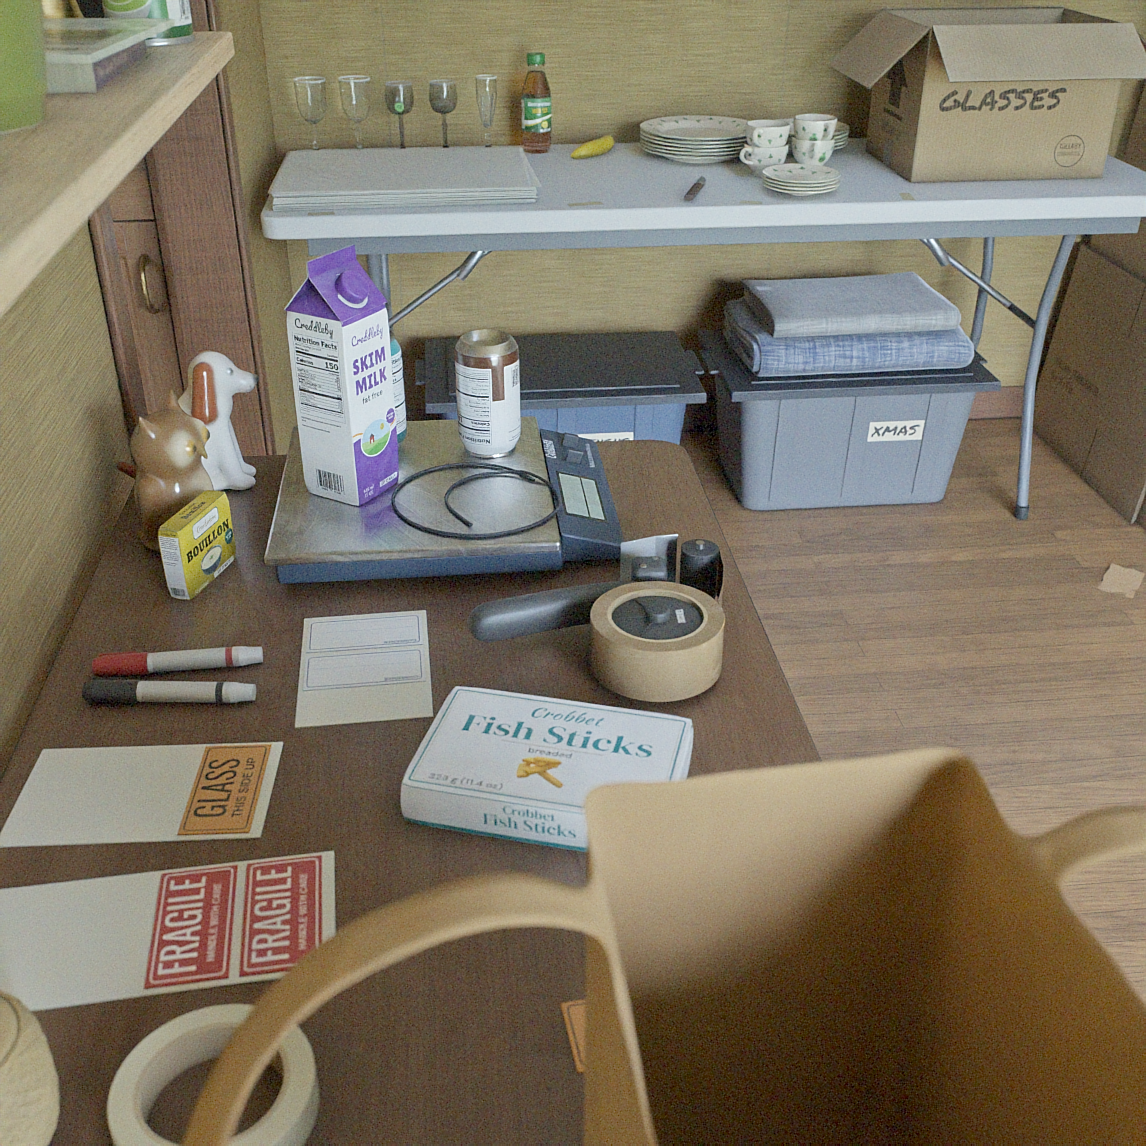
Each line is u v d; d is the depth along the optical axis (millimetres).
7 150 661
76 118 738
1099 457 3014
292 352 1175
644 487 1359
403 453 1329
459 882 437
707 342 2994
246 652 1056
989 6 2714
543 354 2906
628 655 992
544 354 2906
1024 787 2073
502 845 874
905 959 577
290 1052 695
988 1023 496
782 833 524
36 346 1141
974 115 2523
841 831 529
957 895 522
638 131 2942
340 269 1154
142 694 1008
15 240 513
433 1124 683
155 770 942
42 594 1123
